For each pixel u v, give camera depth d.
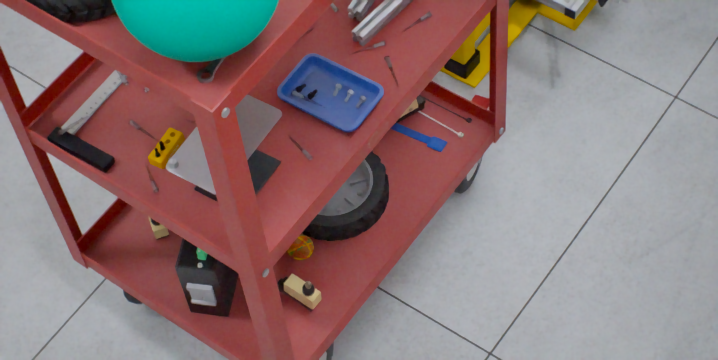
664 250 2.243
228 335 2.021
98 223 2.120
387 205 2.129
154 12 1.352
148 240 2.123
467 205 2.320
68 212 2.040
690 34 2.492
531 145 2.379
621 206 2.297
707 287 2.199
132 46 1.492
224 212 1.575
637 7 2.536
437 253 2.272
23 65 2.563
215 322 2.035
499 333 2.181
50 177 1.959
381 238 2.096
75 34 1.476
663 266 2.227
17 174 2.422
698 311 2.176
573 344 2.160
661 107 2.405
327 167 1.780
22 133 1.825
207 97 1.445
